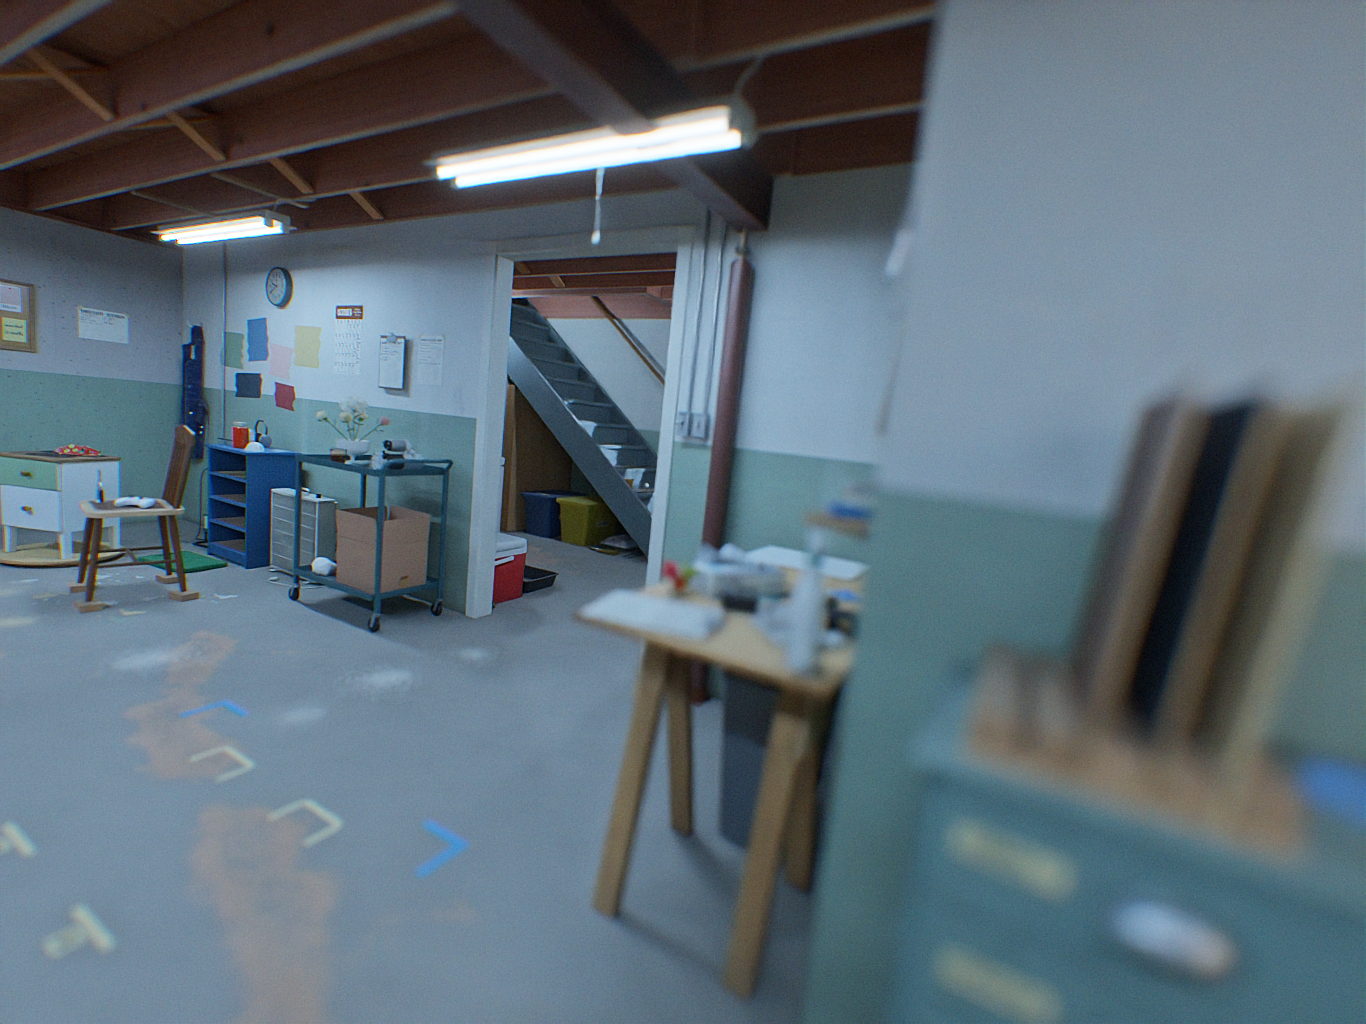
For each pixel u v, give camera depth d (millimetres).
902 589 1025
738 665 1211
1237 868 538
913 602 1017
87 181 3703
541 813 1836
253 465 3895
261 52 2012
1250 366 795
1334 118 744
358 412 3545
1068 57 871
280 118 2678
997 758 659
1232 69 787
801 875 1612
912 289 990
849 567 2207
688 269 2667
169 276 4840
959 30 936
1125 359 859
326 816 1729
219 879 1475
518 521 6095
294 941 1330
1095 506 886
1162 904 573
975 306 947
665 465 2782
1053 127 884
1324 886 513
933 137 962
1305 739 789
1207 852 548
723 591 1568
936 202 966
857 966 1101
